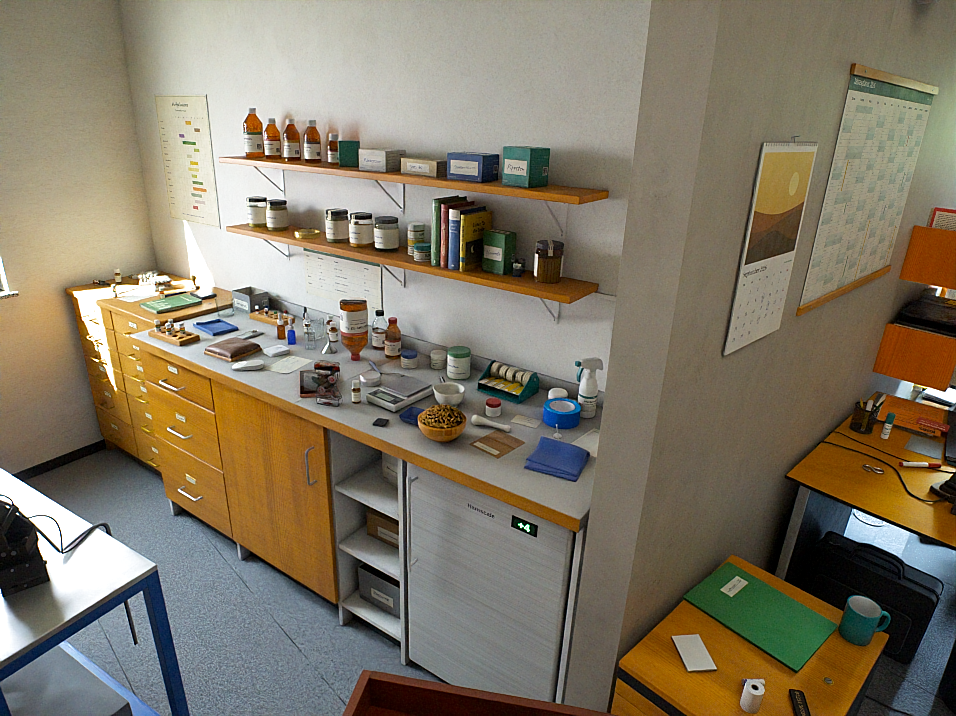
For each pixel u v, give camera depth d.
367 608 2.223
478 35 1.909
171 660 1.499
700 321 1.265
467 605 1.853
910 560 2.736
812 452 2.125
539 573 1.648
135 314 2.671
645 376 1.247
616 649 1.501
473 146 2.037
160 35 2.788
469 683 1.963
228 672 2.079
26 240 2.829
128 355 2.774
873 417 2.281
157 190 3.165
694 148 1.067
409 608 2.024
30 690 1.615
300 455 2.082
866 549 2.222
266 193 2.688
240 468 2.336
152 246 3.341
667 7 1.024
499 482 1.602
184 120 2.860
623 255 1.198
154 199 3.205
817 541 2.367
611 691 1.560
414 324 2.420
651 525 1.408
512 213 2.029
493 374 2.135
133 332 2.744
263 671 2.090
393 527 2.115
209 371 2.212
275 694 2.009
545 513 1.519
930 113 2.040
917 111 1.913
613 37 1.686
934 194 2.424
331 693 2.023
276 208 2.489
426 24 2.000
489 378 2.127
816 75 1.309
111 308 2.773
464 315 2.267
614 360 1.276
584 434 1.855
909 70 1.749
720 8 0.980
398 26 2.062
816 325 1.823
